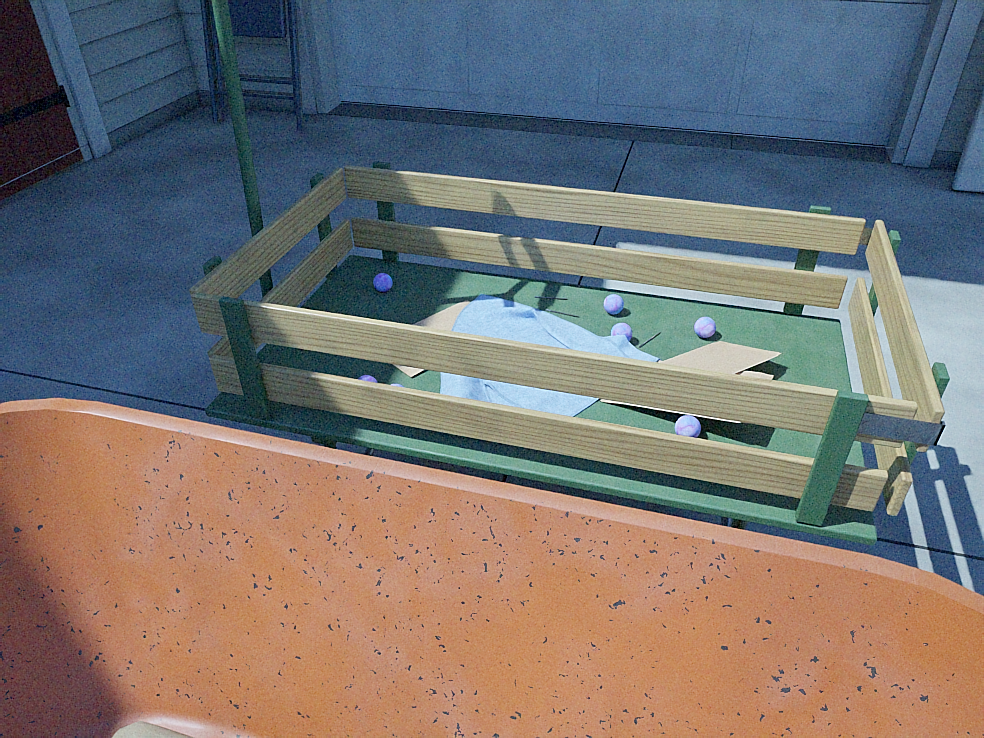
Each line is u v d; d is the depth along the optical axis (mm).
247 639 653
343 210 2560
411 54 3321
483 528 567
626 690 568
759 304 2038
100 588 673
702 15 2915
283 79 3207
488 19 3143
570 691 581
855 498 893
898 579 494
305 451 600
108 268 2236
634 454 949
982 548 1346
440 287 1407
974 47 2577
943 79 2649
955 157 2800
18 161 2665
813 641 521
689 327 1288
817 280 1254
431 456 1039
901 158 2864
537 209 1321
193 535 642
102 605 676
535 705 592
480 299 1366
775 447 1038
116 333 1946
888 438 832
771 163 2886
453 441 1054
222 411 1113
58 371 1811
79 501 660
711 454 915
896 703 501
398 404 1014
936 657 487
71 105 2852
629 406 1114
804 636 521
